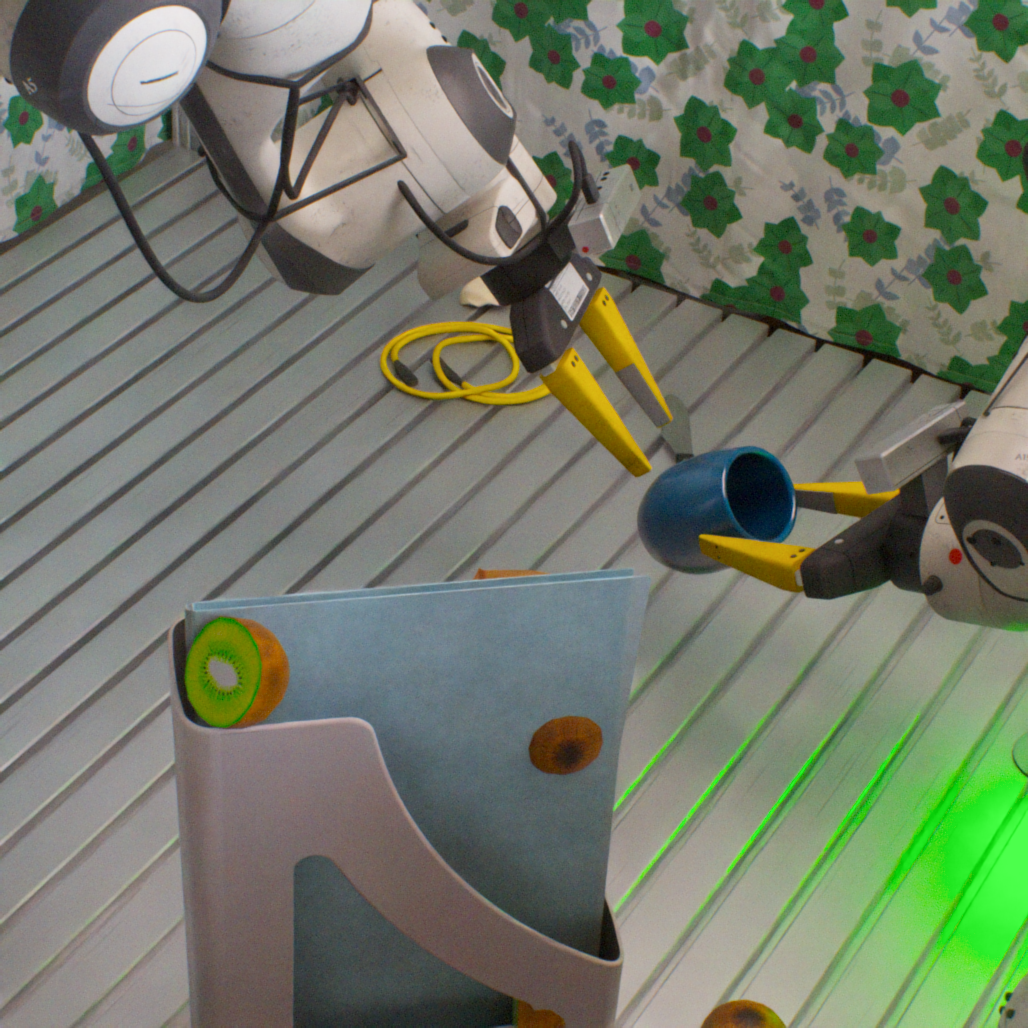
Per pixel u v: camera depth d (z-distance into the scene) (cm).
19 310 213.0
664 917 156.2
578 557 187.6
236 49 132.0
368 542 187.8
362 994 142.5
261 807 127.1
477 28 219.6
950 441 156.2
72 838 159.2
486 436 200.7
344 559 185.8
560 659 131.1
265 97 136.7
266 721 129.5
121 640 176.3
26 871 156.5
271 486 194.5
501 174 161.9
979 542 144.8
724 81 209.4
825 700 175.0
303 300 217.6
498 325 215.3
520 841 138.1
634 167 218.4
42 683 171.9
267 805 127.1
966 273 206.3
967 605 154.0
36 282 217.1
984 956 154.9
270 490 194.6
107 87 115.3
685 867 160.1
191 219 228.1
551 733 133.4
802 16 203.0
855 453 201.6
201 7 116.7
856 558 158.5
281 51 132.3
